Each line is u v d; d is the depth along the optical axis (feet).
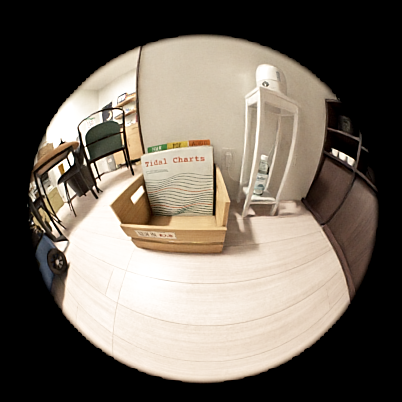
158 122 1.179
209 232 0.945
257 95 0.587
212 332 0.504
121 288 0.775
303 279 0.727
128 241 1.345
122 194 0.990
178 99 0.948
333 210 1.032
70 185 2.217
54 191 1.738
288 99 0.469
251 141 1.361
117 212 0.909
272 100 0.563
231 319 0.603
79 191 2.801
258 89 0.508
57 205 2.060
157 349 0.273
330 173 1.055
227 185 1.923
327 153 0.940
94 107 2.098
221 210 0.974
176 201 1.584
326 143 0.882
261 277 0.921
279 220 1.583
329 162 1.019
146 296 0.774
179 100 0.961
